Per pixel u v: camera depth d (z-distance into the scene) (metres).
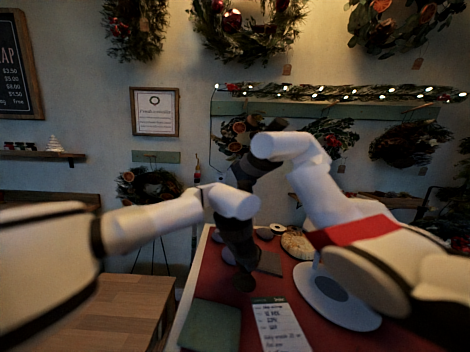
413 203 0.572
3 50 0.603
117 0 0.506
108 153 0.694
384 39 0.503
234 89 0.538
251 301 0.350
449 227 0.439
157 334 0.655
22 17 0.575
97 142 0.684
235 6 0.553
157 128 0.656
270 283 0.402
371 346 0.275
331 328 0.301
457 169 0.653
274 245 0.572
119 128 0.667
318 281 0.400
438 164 0.652
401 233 0.176
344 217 0.193
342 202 0.202
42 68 0.623
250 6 0.551
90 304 0.516
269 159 0.278
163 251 0.740
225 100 0.625
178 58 0.597
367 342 0.281
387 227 0.185
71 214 0.139
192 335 0.270
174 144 0.674
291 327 0.300
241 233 0.287
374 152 0.610
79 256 0.132
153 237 0.185
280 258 0.501
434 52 0.562
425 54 0.565
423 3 0.501
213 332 0.274
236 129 0.543
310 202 0.221
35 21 0.587
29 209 0.118
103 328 0.448
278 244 0.579
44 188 0.745
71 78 0.628
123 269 0.839
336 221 0.195
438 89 0.545
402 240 0.166
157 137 0.670
